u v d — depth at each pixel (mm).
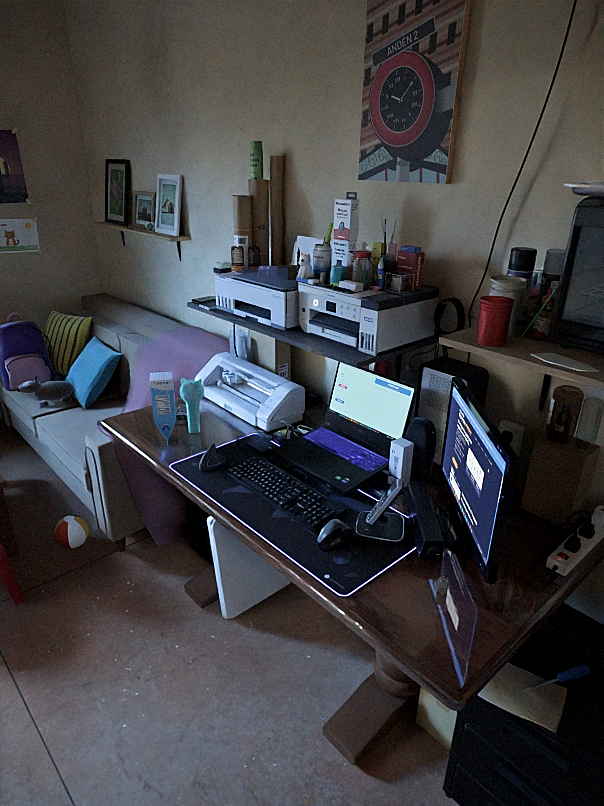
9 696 1940
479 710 1425
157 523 2665
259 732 1832
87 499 2747
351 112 1980
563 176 1510
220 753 1766
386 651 1229
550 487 1630
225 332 2995
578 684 1378
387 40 1760
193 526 2603
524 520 1666
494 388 1847
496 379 1832
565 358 1219
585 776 1230
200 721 1865
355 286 1765
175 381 2664
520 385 1773
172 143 2887
